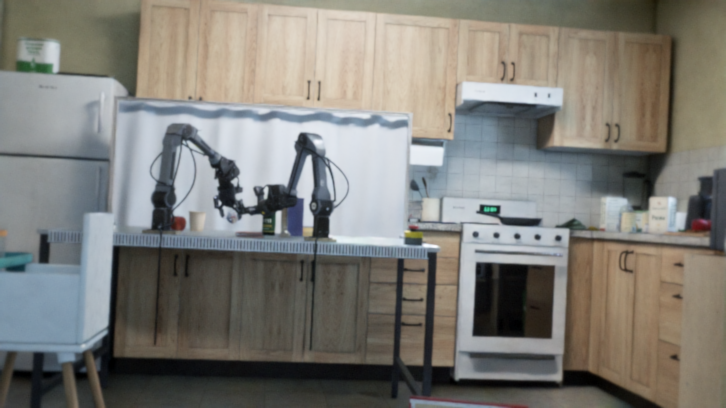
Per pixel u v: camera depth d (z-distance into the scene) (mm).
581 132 5050
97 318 2281
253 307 4522
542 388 4677
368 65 4893
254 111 4261
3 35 4969
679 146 5052
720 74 4632
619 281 4393
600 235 4591
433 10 5282
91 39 5029
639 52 5101
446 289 4642
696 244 3567
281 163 4264
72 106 4321
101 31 5037
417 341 4618
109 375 4454
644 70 5103
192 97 4769
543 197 5346
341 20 4885
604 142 5058
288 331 4542
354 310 4587
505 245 4625
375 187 4290
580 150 5254
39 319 2100
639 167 5426
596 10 5411
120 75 5046
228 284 4507
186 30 4778
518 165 5330
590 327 4728
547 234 4661
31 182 4292
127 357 4509
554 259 4657
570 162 5371
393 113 4274
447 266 4644
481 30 4977
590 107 5059
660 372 3880
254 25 4816
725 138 4548
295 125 4276
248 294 4512
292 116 4273
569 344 4722
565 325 4721
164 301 4466
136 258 4452
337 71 4878
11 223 4277
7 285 2092
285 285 4544
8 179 4279
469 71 4973
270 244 3111
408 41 4931
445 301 4640
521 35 5014
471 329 4596
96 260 2227
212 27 4796
